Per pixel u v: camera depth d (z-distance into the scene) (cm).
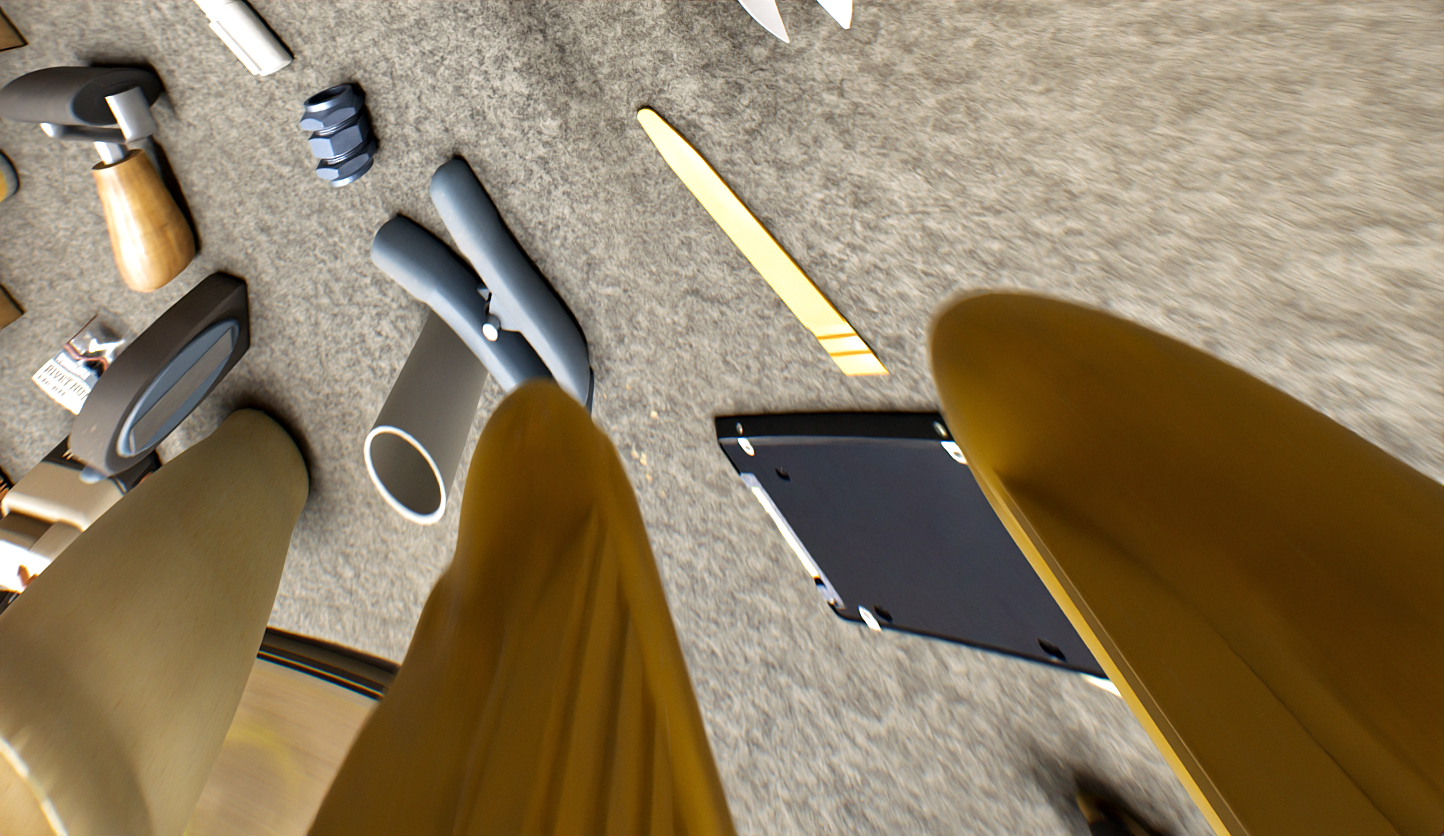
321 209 27.3
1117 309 14.1
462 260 24.1
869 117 14.4
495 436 6.2
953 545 17.3
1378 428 13.3
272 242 30.0
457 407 21.6
